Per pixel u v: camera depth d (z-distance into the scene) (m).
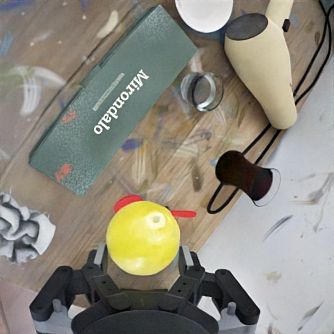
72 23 0.289
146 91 0.337
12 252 0.330
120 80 0.317
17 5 0.248
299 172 0.505
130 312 0.123
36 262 0.363
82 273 0.203
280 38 0.338
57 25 0.281
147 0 0.321
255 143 0.491
